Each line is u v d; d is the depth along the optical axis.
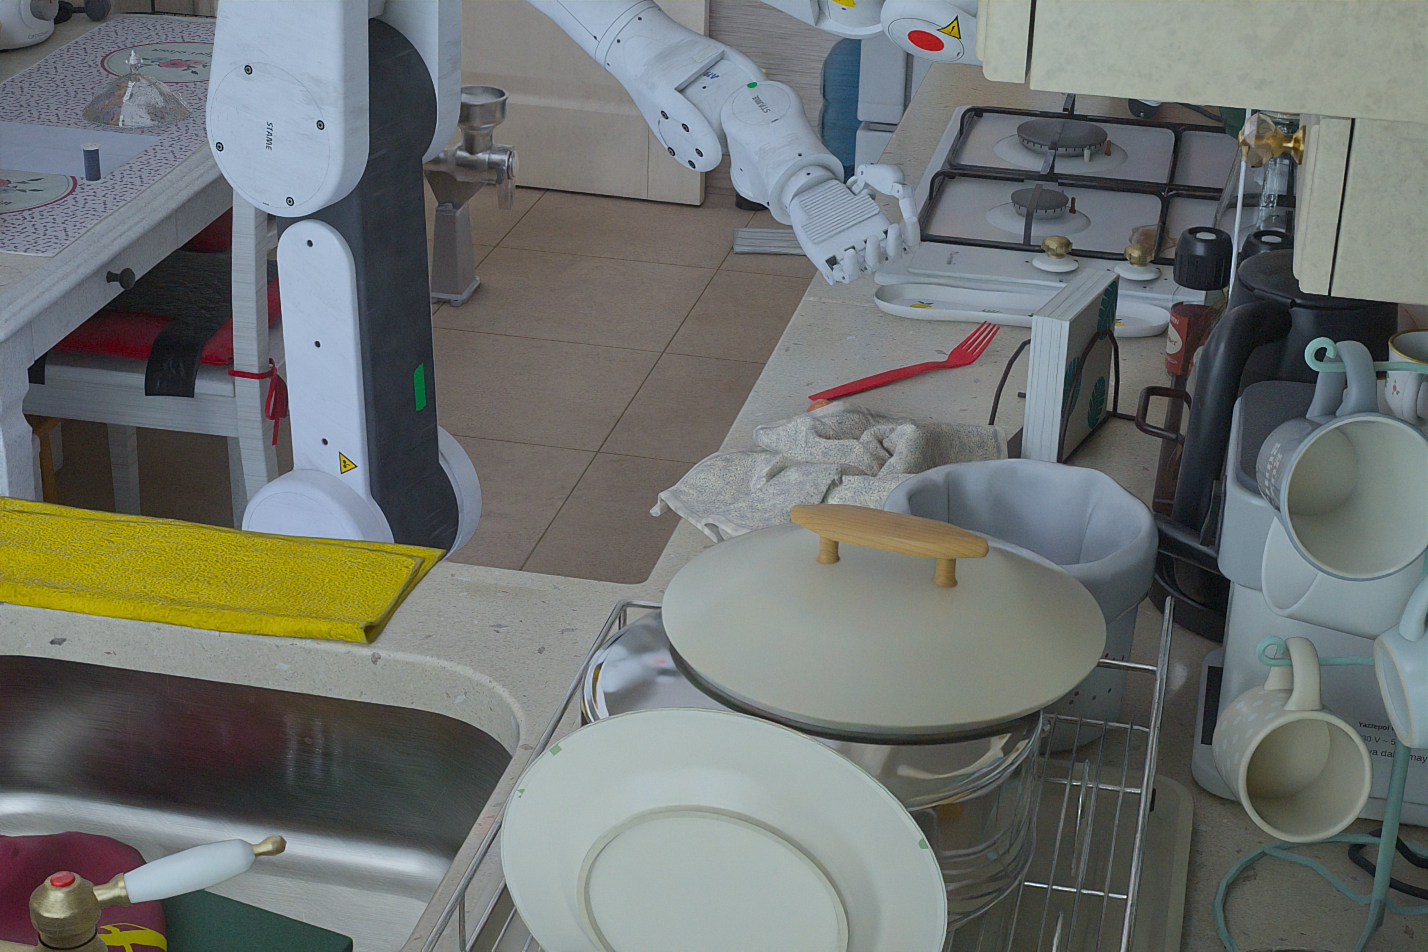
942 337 2.255
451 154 4.718
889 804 1.110
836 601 1.380
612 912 1.162
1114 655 1.593
